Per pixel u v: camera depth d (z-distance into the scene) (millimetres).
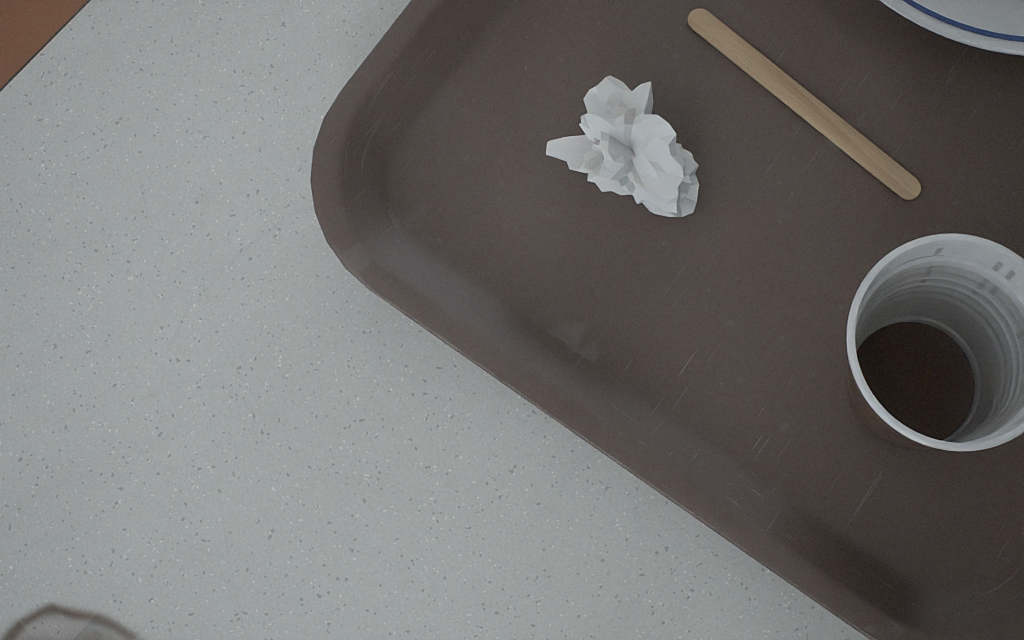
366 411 613
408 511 604
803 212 624
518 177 629
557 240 623
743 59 636
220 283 625
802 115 631
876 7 642
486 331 601
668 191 599
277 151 637
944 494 599
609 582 597
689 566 598
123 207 633
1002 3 624
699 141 631
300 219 631
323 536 603
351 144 619
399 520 604
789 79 634
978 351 594
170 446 612
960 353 605
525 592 597
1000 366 579
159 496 607
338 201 611
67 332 622
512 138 633
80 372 619
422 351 618
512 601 596
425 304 602
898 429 526
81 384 617
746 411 607
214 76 645
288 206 632
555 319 616
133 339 621
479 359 597
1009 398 564
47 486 609
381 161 629
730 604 595
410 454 609
